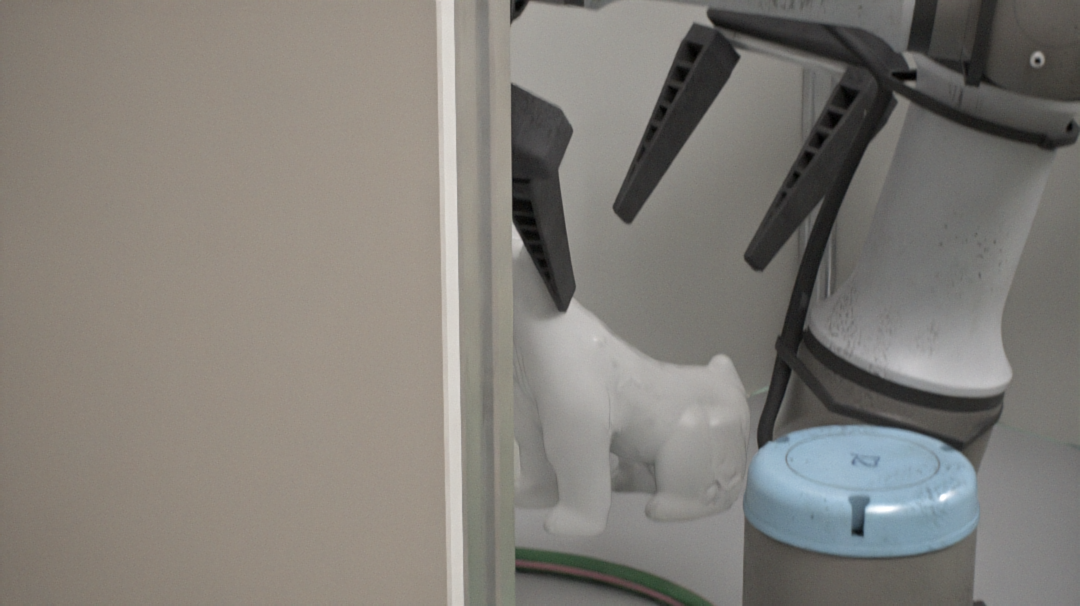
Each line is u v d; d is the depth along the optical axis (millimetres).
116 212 709
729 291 1693
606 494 1256
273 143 650
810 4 889
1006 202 986
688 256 1652
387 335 635
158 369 712
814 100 1706
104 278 721
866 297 1014
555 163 1120
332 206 639
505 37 612
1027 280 1633
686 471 1274
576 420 1238
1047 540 1485
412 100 607
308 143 640
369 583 664
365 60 616
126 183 702
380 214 626
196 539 718
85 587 768
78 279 731
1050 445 1638
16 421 774
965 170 980
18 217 746
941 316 1000
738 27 1339
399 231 622
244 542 701
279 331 667
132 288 712
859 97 1264
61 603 780
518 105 1118
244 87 653
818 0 886
